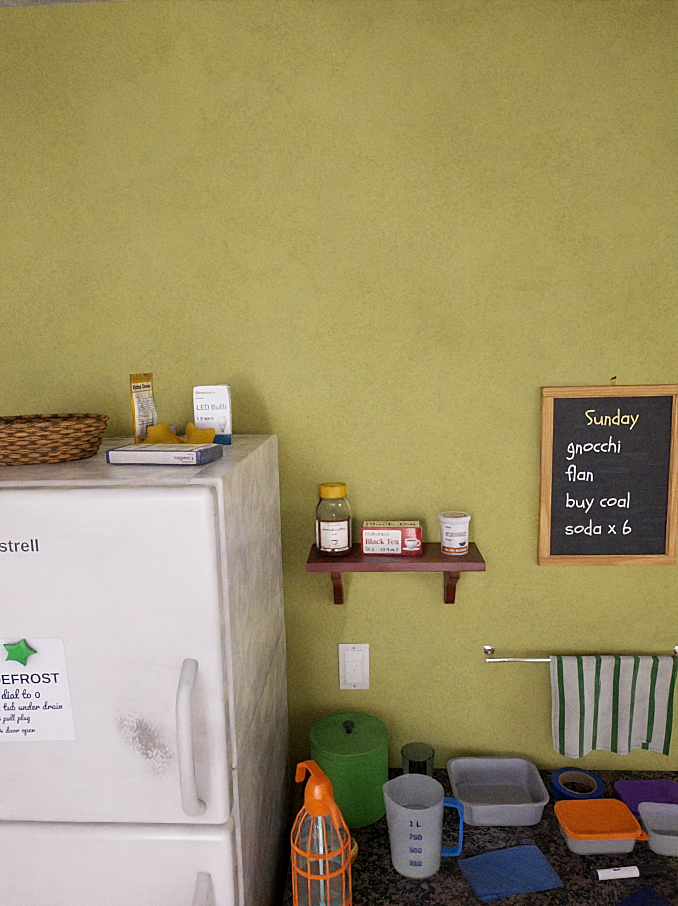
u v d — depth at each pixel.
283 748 1.461
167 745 0.910
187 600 0.876
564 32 1.330
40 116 1.410
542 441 1.441
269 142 1.393
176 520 0.860
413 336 1.439
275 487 1.404
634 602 1.503
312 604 1.545
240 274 1.438
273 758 1.321
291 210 1.412
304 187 1.403
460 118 1.366
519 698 1.553
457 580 1.417
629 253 1.388
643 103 1.343
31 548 0.876
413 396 1.458
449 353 1.440
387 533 1.405
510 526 1.491
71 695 0.906
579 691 1.467
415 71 1.357
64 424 1.070
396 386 1.457
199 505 0.855
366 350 1.449
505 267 1.406
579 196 1.376
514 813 1.376
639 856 1.297
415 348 1.442
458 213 1.394
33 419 1.227
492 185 1.382
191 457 1.027
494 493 1.482
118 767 0.919
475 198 1.388
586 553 1.478
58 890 0.955
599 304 1.407
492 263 1.406
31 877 0.954
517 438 1.460
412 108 1.368
